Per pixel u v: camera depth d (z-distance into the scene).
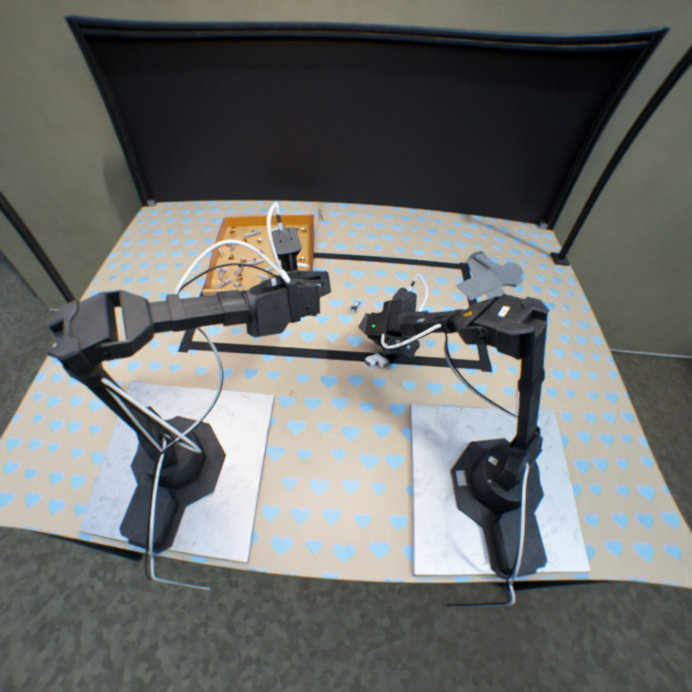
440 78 0.981
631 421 0.853
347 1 0.941
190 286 1.116
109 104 1.067
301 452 0.816
